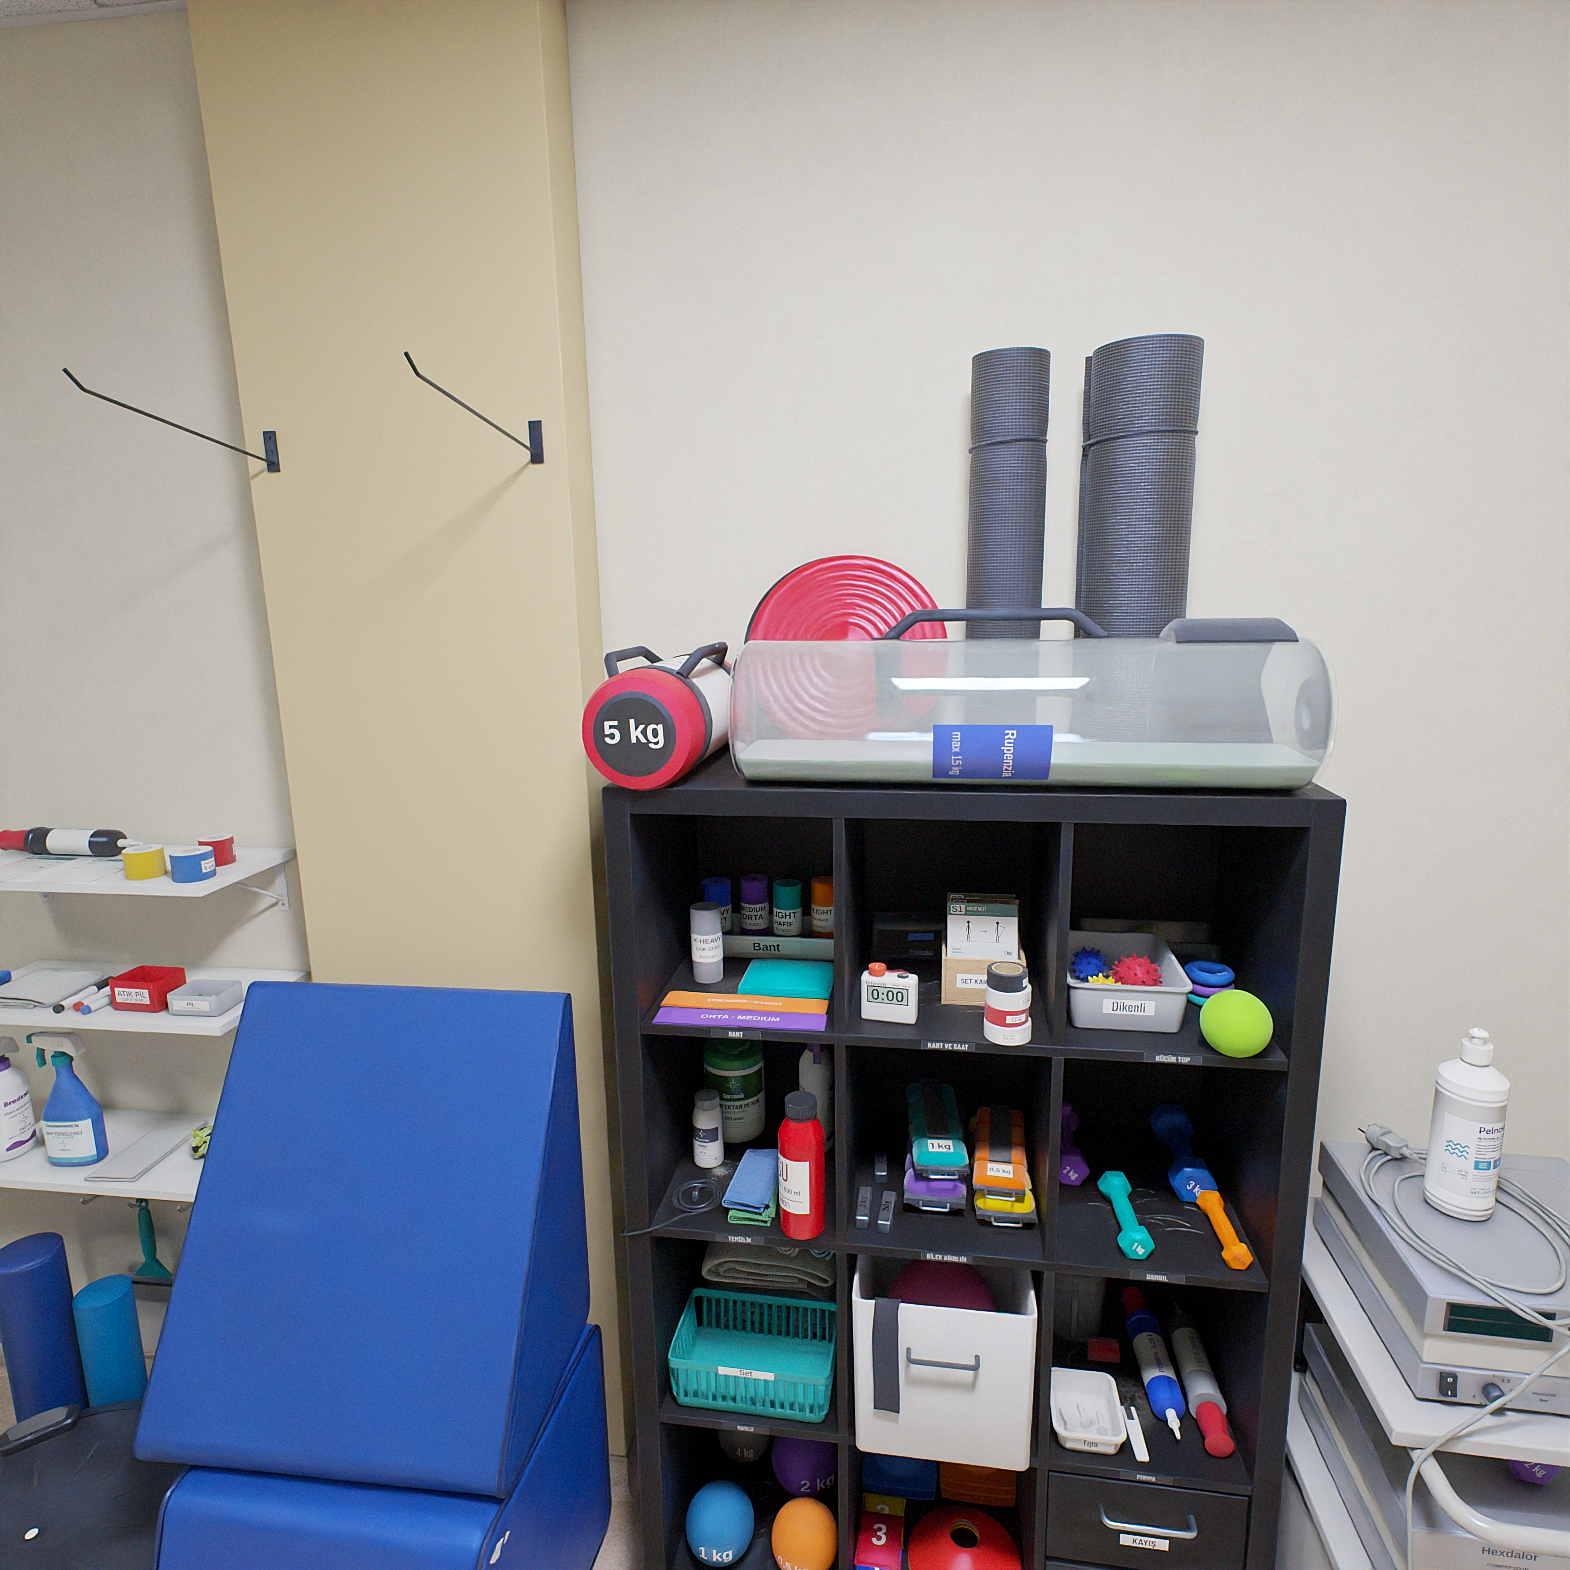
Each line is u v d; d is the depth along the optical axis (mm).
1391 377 1464
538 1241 1555
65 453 1817
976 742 1229
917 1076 1785
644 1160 1470
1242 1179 1479
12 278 1764
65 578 1870
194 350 1739
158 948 2009
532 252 1501
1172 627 1256
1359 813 1596
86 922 2023
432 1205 1580
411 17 1460
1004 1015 1342
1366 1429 1341
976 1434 1452
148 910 1994
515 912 1735
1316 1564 1411
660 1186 1550
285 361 1595
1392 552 1511
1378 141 1408
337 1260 1567
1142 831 1632
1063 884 1293
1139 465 1378
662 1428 1585
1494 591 1501
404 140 1497
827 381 1586
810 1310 1677
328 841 1763
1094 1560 1498
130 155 1687
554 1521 1637
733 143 1537
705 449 1638
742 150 1537
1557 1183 1407
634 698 1303
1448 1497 1127
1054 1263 1407
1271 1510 1426
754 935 1702
